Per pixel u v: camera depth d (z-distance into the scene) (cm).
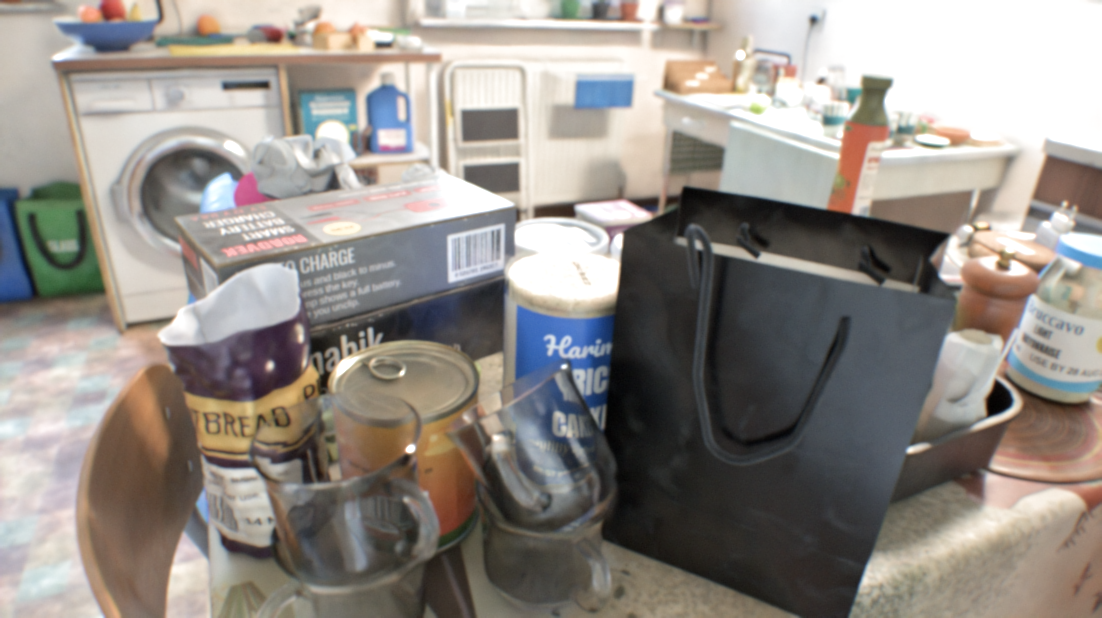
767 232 47.6
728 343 38.7
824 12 278.8
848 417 37.2
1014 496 55.4
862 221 44.5
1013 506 54.3
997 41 216.6
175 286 235.9
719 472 42.4
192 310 43.5
